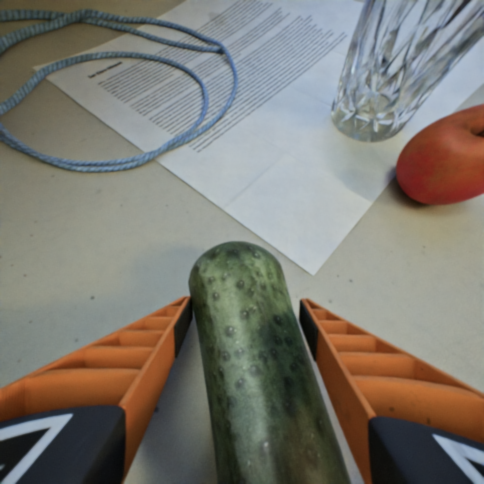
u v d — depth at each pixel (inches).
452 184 7.16
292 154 9.70
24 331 6.87
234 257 5.51
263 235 8.09
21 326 6.93
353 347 4.14
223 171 9.33
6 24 12.90
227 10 14.57
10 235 8.19
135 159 9.50
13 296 7.30
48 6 13.80
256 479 3.89
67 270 7.64
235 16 14.34
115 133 10.36
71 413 2.68
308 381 4.69
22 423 2.68
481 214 8.44
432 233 8.15
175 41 13.02
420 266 7.63
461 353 6.60
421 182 7.52
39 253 7.90
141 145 9.96
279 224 8.27
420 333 6.77
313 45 13.09
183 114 10.80
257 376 4.46
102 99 11.25
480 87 11.06
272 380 4.46
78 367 3.70
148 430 5.85
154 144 9.98
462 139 6.89
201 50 12.90
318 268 7.56
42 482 2.24
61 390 3.29
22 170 9.42
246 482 3.91
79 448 2.38
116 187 9.08
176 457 5.64
